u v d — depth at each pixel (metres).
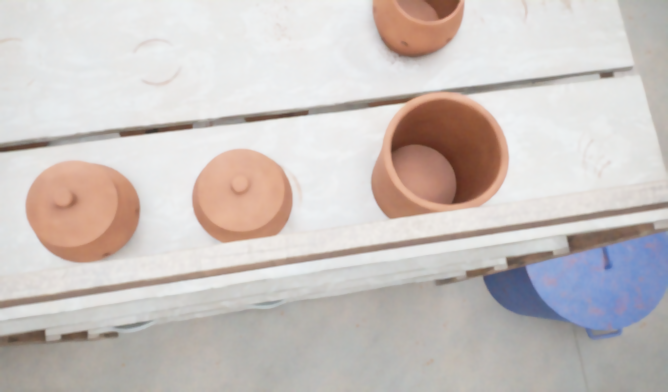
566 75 0.949
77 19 0.895
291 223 0.861
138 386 2.135
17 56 0.876
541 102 0.930
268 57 0.908
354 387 2.194
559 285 1.785
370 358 2.219
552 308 1.778
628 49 0.960
